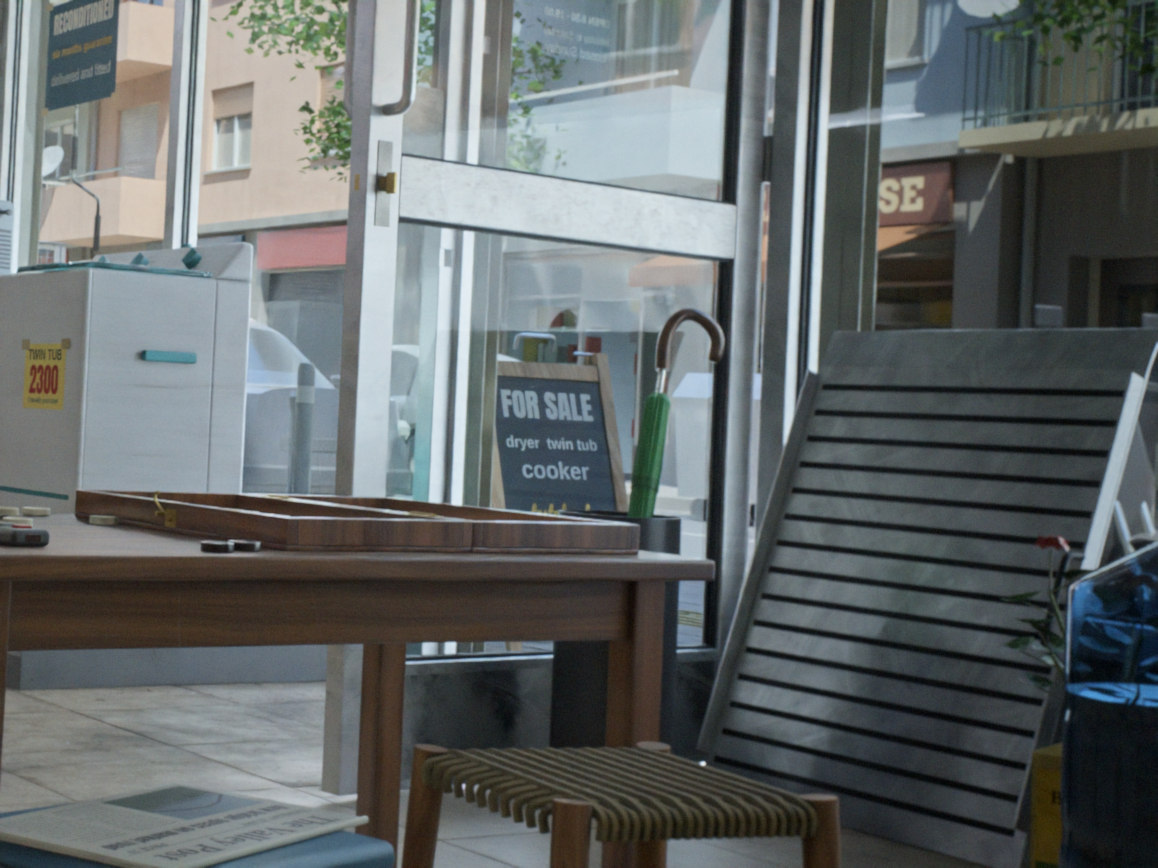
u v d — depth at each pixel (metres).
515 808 1.785
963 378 3.411
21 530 1.929
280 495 2.504
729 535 3.775
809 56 3.783
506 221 3.428
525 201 3.454
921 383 3.480
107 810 1.711
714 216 3.744
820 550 3.516
